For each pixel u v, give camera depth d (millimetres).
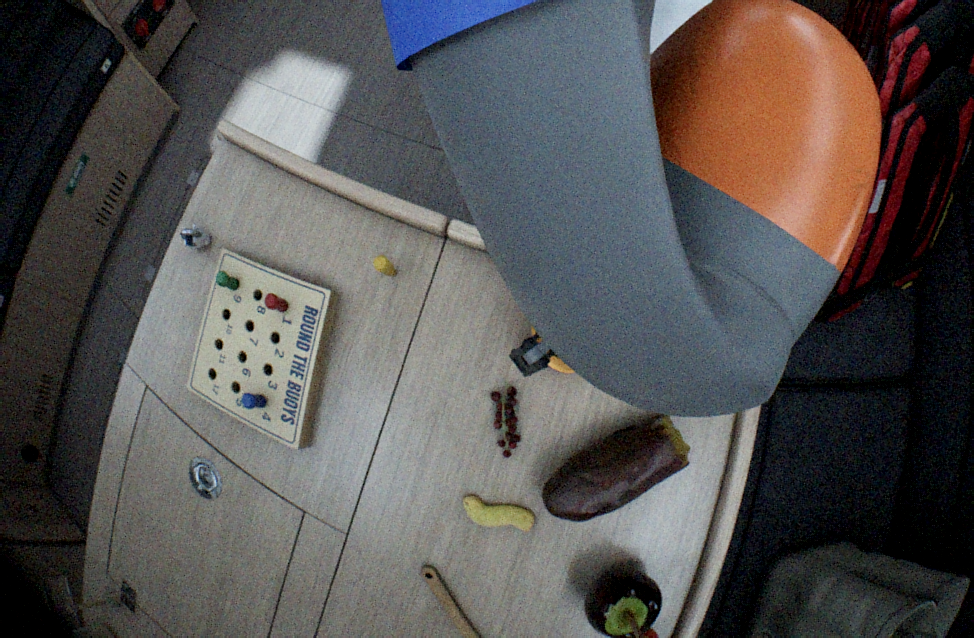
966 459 268
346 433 327
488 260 449
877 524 323
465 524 279
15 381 415
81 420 585
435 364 381
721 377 102
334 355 376
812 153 125
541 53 95
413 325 404
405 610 206
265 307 377
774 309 112
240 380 324
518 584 237
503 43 98
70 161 830
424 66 119
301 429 306
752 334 105
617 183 95
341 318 401
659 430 308
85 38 963
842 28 702
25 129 735
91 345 765
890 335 548
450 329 403
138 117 1126
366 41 1535
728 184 128
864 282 563
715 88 142
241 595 169
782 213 121
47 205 723
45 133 747
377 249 450
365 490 291
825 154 125
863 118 131
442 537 268
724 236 122
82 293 819
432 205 1200
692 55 156
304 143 1295
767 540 367
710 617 291
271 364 341
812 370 547
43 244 687
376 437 328
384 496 290
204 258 419
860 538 315
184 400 309
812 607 199
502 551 261
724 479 296
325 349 376
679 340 99
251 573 195
